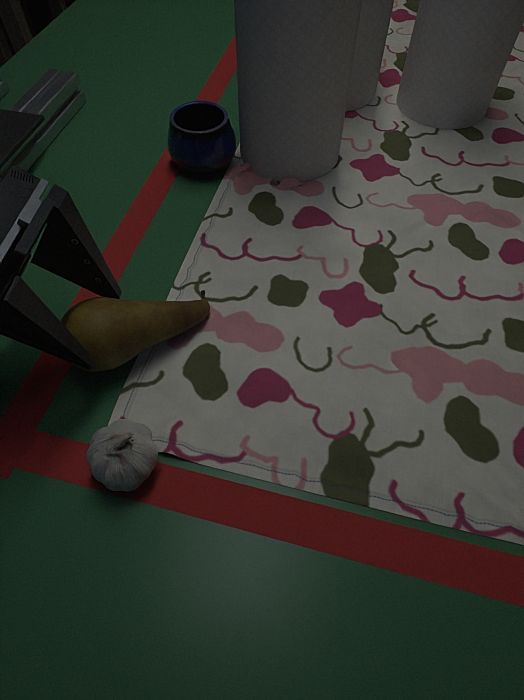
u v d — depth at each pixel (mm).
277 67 444
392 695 280
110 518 335
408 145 594
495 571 319
